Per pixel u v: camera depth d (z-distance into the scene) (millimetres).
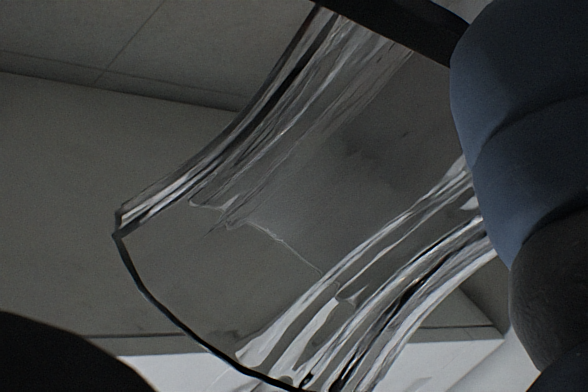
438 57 164
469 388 1203
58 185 936
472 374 1203
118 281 874
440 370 1151
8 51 1025
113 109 1099
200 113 1202
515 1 95
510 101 90
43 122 1004
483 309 1202
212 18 1125
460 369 1178
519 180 88
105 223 929
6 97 1004
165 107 1167
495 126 92
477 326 1169
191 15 1107
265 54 1209
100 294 847
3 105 990
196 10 1105
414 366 1106
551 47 90
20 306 785
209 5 1108
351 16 157
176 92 1185
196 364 871
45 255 848
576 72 89
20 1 987
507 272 1191
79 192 945
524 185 87
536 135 88
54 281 829
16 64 1042
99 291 850
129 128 1086
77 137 1017
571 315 82
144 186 1013
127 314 846
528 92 90
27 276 816
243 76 1219
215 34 1145
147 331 843
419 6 163
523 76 91
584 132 86
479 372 1199
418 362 1103
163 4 1076
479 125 93
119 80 1127
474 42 96
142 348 825
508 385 1181
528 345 86
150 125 1115
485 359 1196
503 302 1191
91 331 806
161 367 847
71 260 862
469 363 1177
